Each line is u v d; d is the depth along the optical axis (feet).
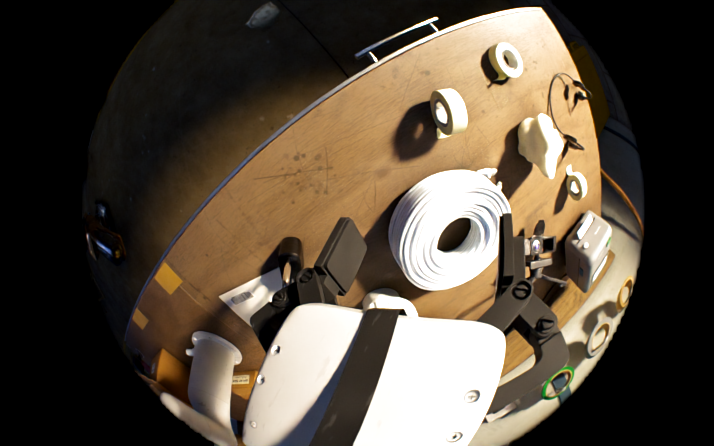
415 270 1.022
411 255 0.986
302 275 0.455
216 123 3.359
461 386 0.192
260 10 2.658
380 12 3.012
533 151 0.971
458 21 3.159
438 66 0.876
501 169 1.108
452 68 0.884
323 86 3.452
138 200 3.483
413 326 0.281
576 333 1.274
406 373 0.227
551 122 0.962
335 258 0.465
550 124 0.945
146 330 1.244
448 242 1.223
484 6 2.976
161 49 2.353
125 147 2.953
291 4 2.723
